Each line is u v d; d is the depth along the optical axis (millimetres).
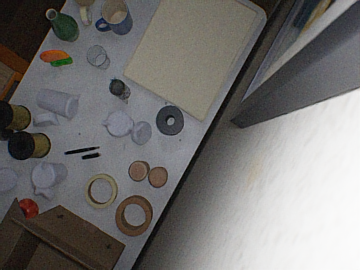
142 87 962
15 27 1731
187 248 306
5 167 925
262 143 235
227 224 208
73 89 965
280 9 944
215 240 217
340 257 81
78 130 960
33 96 966
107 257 806
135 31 969
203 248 239
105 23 894
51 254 944
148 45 930
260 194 174
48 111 964
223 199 264
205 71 924
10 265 798
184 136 955
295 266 100
